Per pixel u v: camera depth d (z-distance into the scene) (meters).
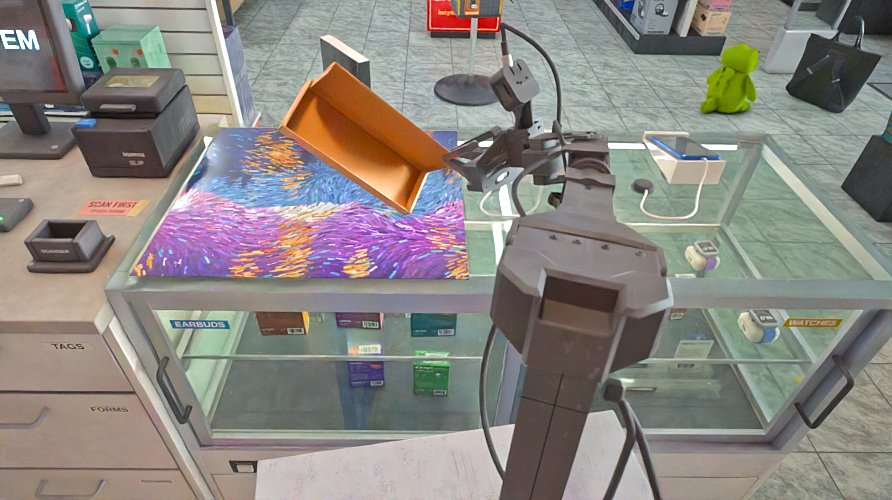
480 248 2.321
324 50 0.957
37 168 1.054
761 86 3.687
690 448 1.081
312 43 4.159
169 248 0.831
